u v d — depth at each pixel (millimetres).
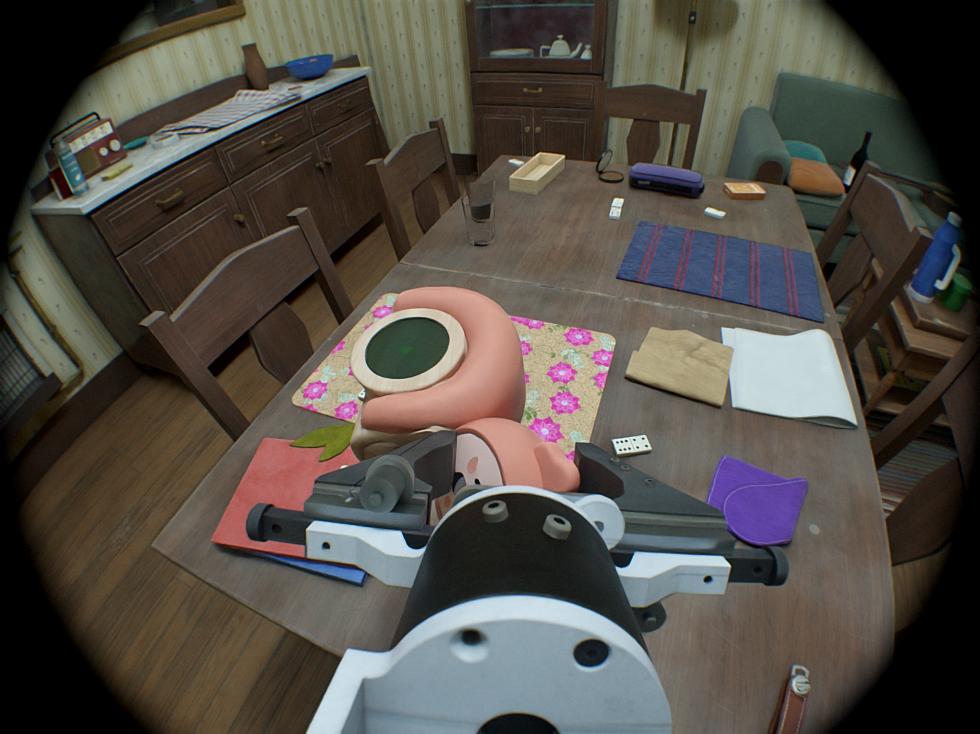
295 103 1796
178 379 1871
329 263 883
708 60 2227
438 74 2825
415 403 231
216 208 1588
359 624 451
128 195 1259
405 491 146
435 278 915
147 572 1242
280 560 495
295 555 487
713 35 2131
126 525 1361
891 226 743
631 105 1439
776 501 501
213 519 547
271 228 1862
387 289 897
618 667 68
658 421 616
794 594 435
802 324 742
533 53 2502
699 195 1127
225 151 1555
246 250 712
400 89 2986
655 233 984
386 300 865
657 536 135
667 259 904
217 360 1944
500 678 70
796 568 455
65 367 1561
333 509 139
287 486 554
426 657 70
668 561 129
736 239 950
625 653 68
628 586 120
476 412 233
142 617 1140
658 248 937
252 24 1970
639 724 70
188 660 1060
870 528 474
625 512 146
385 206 1025
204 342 667
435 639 69
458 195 1335
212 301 669
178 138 1473
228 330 704
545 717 70
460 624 69
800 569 453
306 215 809
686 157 1462
